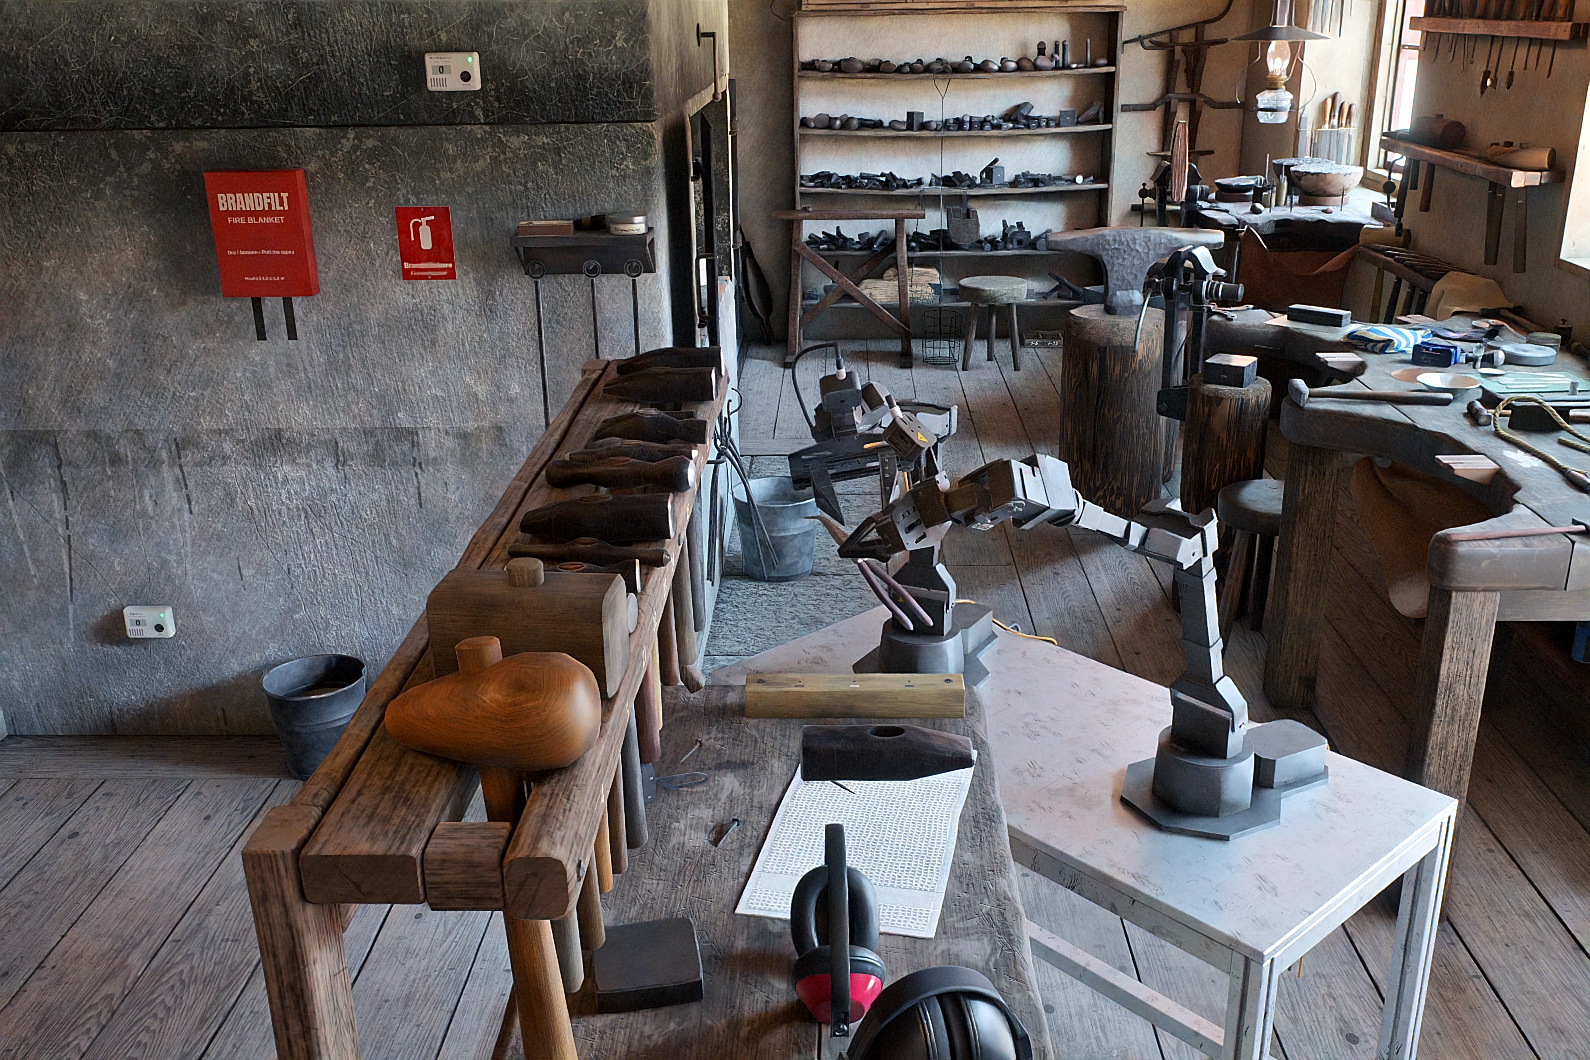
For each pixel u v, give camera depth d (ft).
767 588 14.599
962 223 23.291
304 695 11.371
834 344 5.503
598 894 3.587
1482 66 14.693
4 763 11.452
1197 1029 7.621
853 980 4.055
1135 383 15.302
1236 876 5.784
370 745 2.831
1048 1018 8.400
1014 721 7.043
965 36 23.225
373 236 10.372
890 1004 3.688
